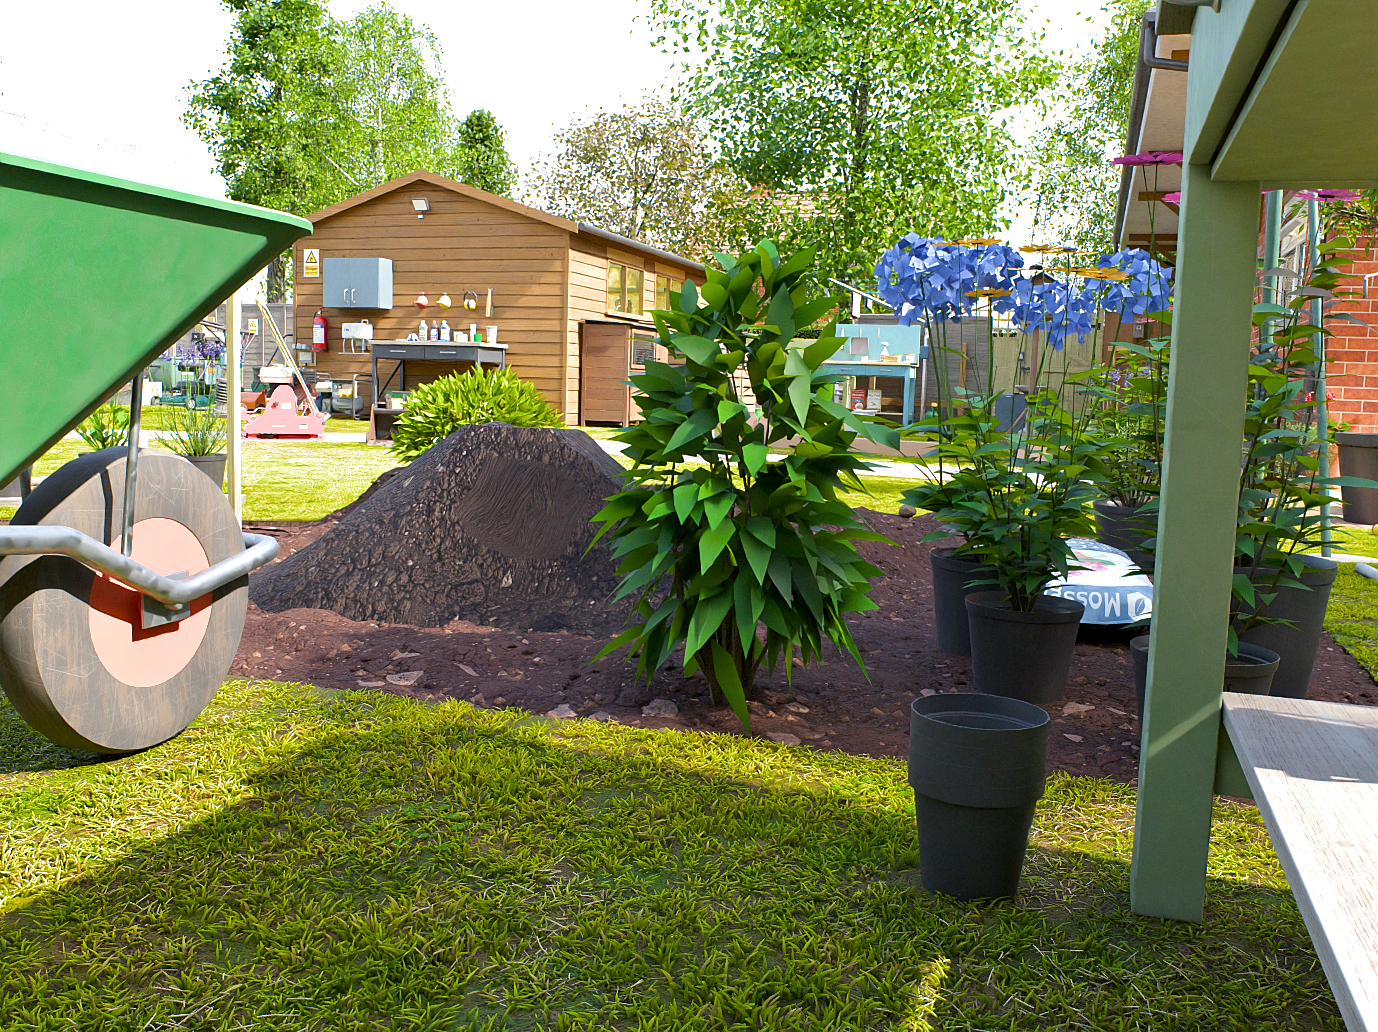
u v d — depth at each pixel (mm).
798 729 1671
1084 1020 894
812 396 1818
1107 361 17797
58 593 1288
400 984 908
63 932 978
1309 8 555
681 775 1439
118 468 1369
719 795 1372
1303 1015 907
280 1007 869
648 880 1129
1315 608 1861
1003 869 1091
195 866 1116
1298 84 689
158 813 1247
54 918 1002
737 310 1692
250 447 7368
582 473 2407
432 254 12460
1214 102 795
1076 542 2786
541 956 965
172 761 1414
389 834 1214
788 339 1671
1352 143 837
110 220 1014
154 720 1441
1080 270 1775
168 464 1445
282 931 975
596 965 944
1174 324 1047
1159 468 1568
